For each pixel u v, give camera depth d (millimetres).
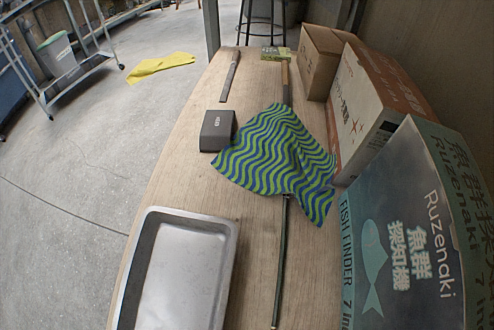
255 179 345
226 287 219
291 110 427
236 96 483
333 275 252
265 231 295
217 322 193
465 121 170
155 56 1112
